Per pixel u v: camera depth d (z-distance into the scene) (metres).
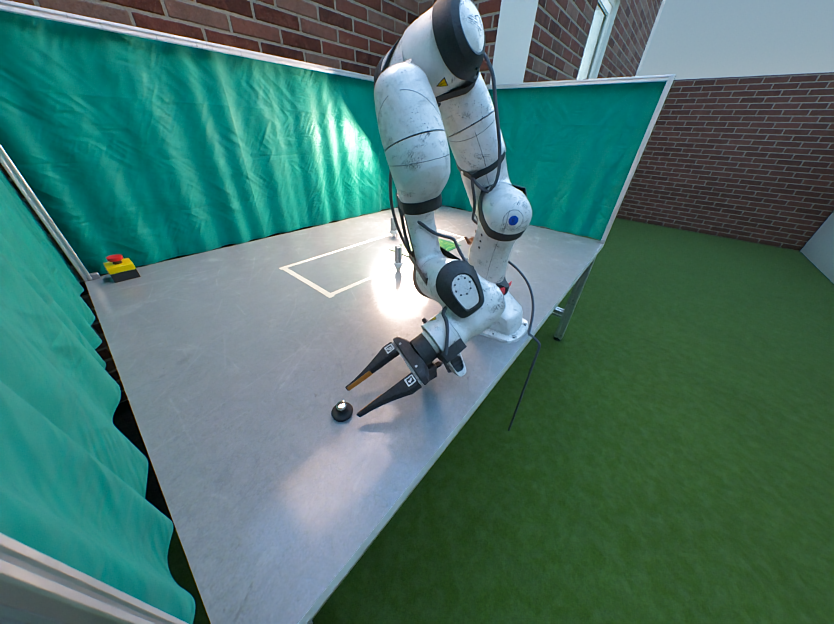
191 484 0.434
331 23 1.424
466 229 1.616
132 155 0.949
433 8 0.405
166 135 0.985
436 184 0.473
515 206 0.569
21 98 0.758
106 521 0.279
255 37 1.219
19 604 0.110
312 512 0.409
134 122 0.919
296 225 1.487
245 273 1.043
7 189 0.725
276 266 1.104
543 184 1.614
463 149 0.581
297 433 0.512
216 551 0.368
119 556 0.246
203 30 1.093
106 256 0.988
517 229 0.594
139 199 1.001
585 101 1.357
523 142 1.595
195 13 1.061
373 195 1.789
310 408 0.559
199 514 0.402
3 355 0.268
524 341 0.765
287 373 0.634
